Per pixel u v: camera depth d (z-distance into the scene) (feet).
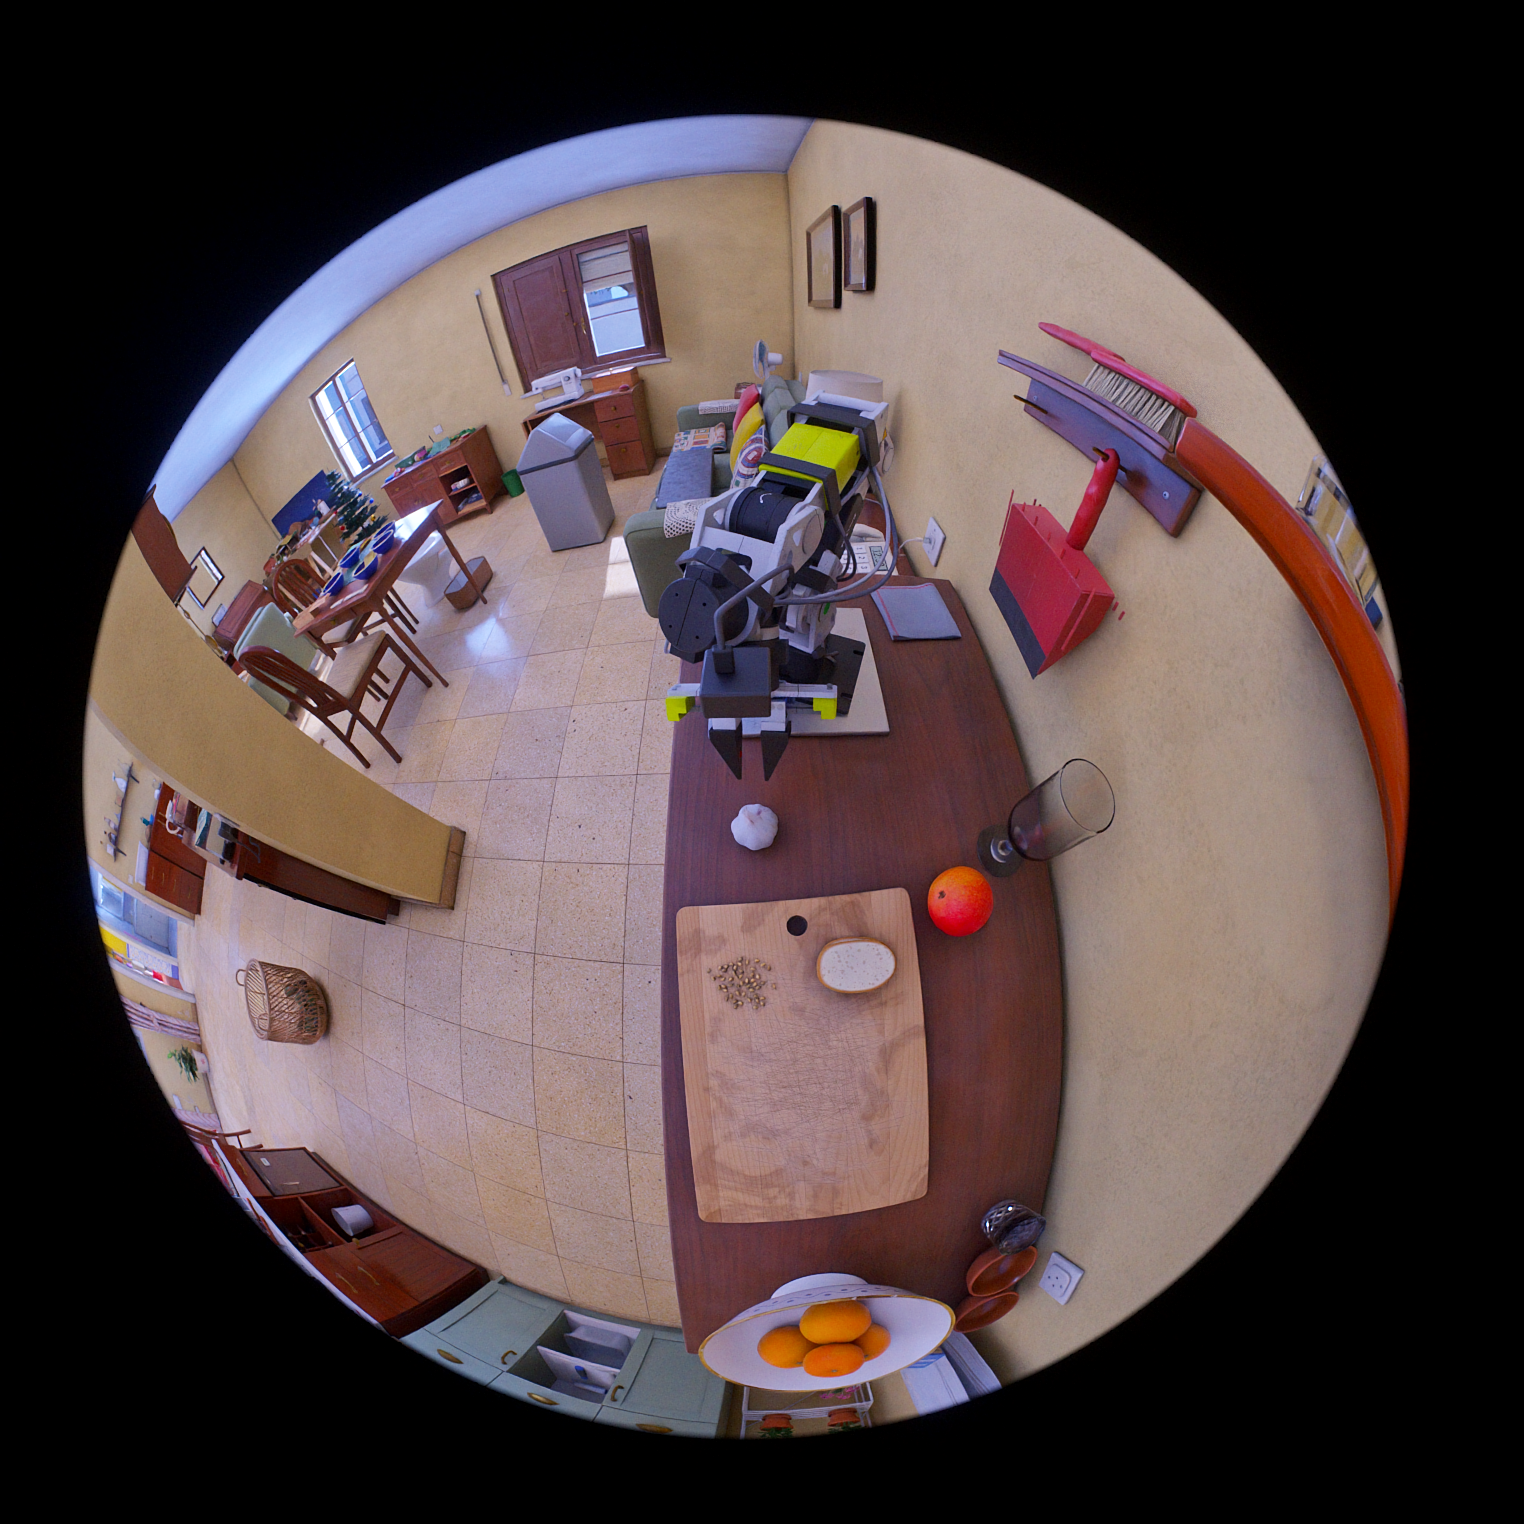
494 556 7.468
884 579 1.041
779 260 3.748
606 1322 1.364
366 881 3.042
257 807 1.590
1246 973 0.367
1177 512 0.500
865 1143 0.971
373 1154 2.362
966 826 1.499
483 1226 2.178
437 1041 3.430
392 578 4.069
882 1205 0.837
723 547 0.964
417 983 3.744
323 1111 2.468
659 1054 3.499
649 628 5.886
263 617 4.320
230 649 5.300
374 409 4.816
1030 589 1.161
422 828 3.819
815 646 1.542
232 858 1.694
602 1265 2.125
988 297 0.713
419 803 4.848
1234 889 0.486
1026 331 0.681
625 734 5.096
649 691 5.364
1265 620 0.331
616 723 5.177
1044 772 1.494
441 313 3.086
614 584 6.446
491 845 4.536
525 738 5.178
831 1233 0.832
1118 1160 0.517
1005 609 1.391
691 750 1.705
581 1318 1.330
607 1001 3.746
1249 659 0.421
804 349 5.130
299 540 6.503
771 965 1.274
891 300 1.545
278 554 6.788
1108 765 1.081
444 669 5.970
